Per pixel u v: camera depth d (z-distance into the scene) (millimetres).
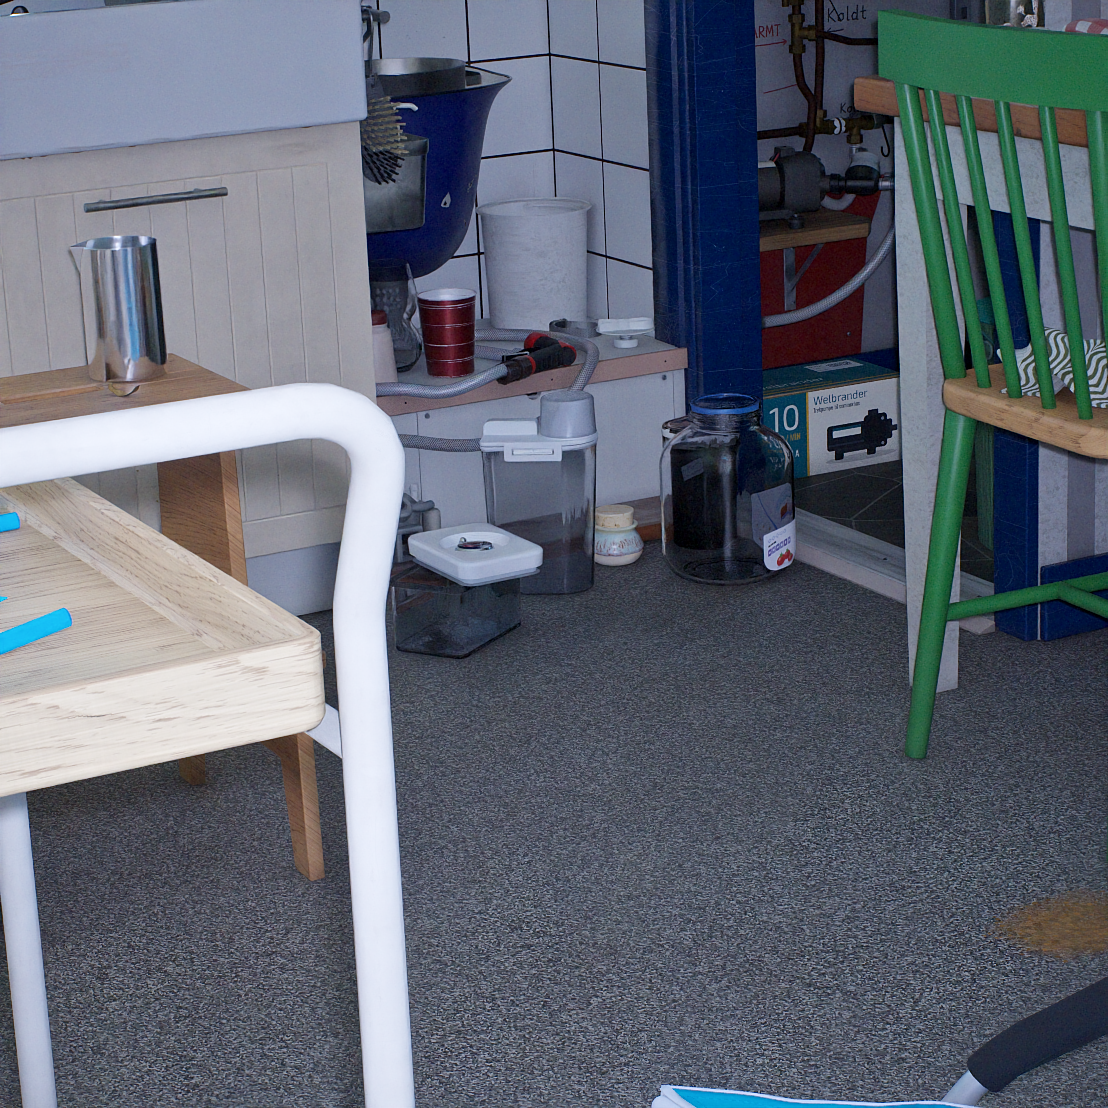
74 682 1137
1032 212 3109
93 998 2715
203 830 3125
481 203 4529
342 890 2945
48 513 1476
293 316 3712
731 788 3181
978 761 3230
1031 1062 1972
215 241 3636
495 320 4481
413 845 3056
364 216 3729
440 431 4113
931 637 3195
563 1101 2469
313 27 3597
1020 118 3038
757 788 3177
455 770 3273
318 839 2968
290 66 3594
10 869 1723
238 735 1173
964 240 2999
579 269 4454
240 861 3033
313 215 3693
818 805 3119
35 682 1235
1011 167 2849
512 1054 2562
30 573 1400
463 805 3165
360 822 1198
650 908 2866
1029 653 3594
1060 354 3055
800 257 4762
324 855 3040
